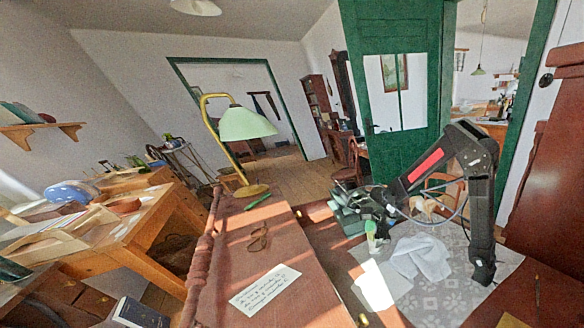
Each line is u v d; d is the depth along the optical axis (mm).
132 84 3066
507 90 3279
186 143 3394
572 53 405
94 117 2204
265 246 438
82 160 1768
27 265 848
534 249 712
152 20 2611
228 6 2445
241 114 592
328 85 3793
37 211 1168
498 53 5398
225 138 592
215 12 1607
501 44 5312
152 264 1119
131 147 2560
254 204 624
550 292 518
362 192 925
